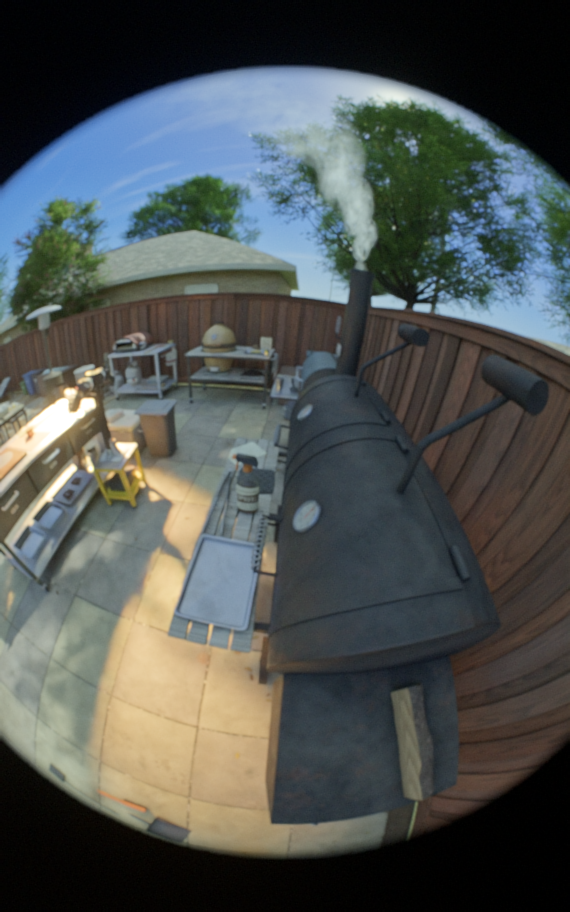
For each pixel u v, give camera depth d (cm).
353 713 38.6
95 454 196.0
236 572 82.2
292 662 35.9
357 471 64.8
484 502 98.9
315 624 38.8
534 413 31.8
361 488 59.4
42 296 364.0
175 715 77.6
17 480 93.6
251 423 350.1
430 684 42.5
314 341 414.6
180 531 190.1
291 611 45.8
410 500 53.5
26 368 420.9
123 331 399.9
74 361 430.1
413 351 189.0
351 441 76.9
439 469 146.0
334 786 19.1
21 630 74.8
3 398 416.2
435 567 38.5
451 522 50.5
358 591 39.3
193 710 83.3
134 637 112.5
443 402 145.2
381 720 35.8
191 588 74.3
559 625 32.6
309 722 37.0
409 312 180.6
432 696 39.1
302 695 43.5
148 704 78.4
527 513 68.6
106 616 117.6
